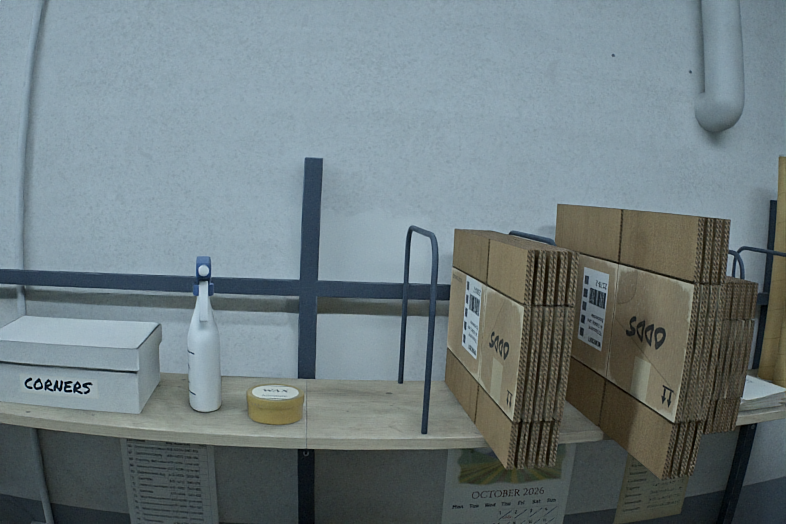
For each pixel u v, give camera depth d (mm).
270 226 1187
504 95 1213
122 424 867
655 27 1236
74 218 1129
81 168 1119
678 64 1255
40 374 883
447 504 1312
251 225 1182
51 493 1192
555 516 1356
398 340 1249
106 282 1115
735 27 1148
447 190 1223
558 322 789
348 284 1179
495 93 1210
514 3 1190
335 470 1269
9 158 1090
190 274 1178
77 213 1129
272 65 1146
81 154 1115
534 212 1253
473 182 1228
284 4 1131
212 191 1163
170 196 1153
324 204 1195
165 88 1122
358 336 1237
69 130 1104
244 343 1209
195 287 953
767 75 1291
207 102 1138
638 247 876
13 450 1167
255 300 1201
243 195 1172
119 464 1206
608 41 1226
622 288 923
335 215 1201
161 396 1013
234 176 1165
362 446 911
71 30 1074
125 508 1220
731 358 912
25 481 1180
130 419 891
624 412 890
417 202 1218
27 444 1171
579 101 1235
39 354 873
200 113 1139
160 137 1134
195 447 1221
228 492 1245
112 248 1149
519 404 797
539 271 780
